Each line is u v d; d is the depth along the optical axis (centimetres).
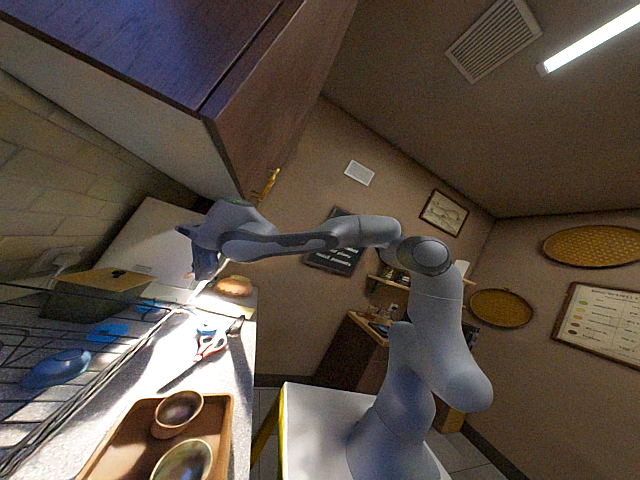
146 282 51.9
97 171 42.5
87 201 44.6
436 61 85.7
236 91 20.1
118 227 59.2
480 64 80.8
